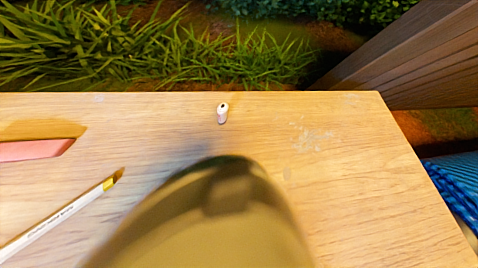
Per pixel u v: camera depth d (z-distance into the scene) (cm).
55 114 22.6
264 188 5.0
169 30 126.7
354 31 200.1
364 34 199.2
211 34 133.8
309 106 32.6
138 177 19.3
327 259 17.3
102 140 21.4
